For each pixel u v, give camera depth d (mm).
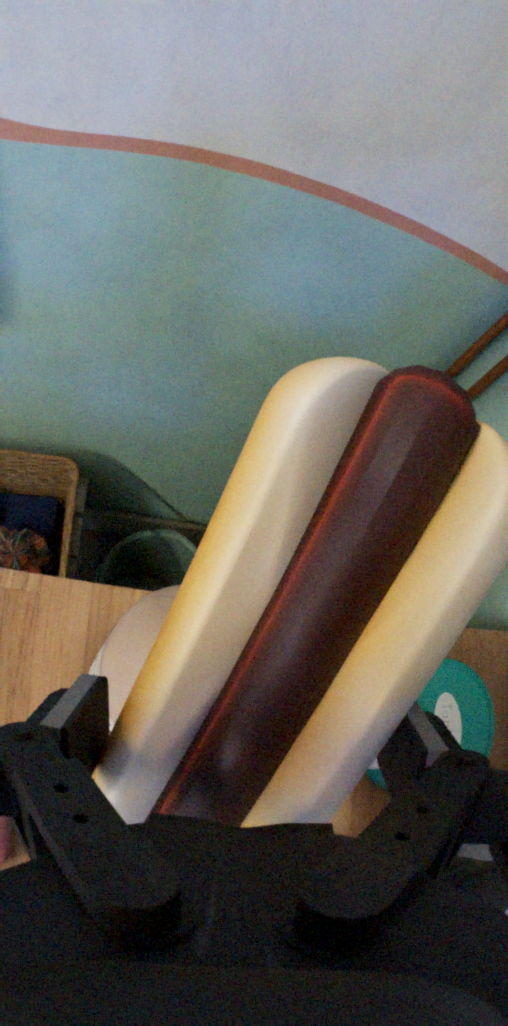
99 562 1362
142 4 310
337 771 117
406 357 767
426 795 82
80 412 924
